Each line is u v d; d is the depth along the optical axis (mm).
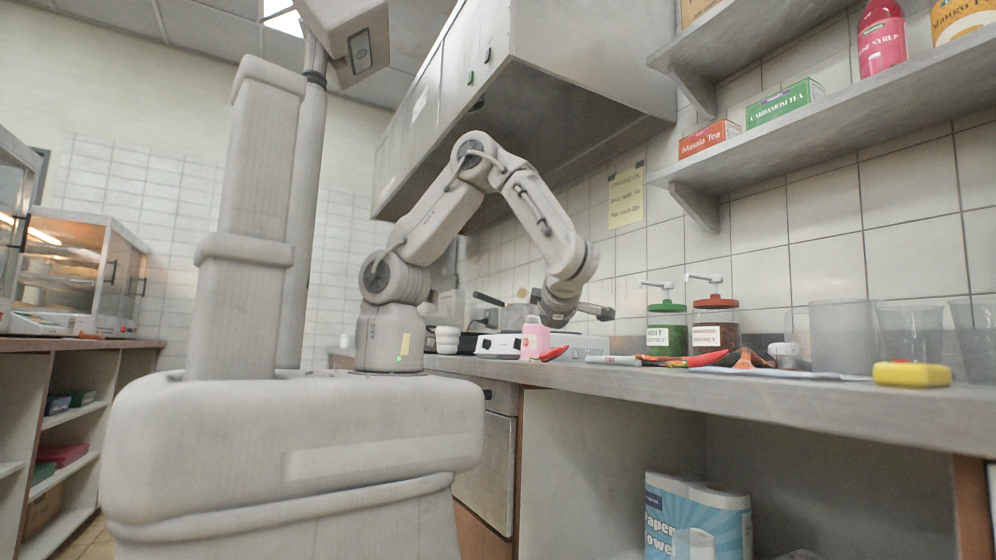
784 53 1116
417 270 697
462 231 2855
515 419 934
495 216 2455
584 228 1765
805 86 905
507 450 923
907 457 814
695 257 1284
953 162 808
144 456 415
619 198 1596
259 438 473
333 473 522
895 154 887
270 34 3090
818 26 1049
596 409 1015
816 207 1008
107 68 3048
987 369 740
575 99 1875
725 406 470
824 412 387
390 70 3424
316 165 760
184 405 437
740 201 1176
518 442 926
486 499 983
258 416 474
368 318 655
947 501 762
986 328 750
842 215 959
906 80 708
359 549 523
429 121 1695
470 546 1028
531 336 1005
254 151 546
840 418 376
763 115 978
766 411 432
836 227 967
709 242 1248
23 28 2860
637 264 1487
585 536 964
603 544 985
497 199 2454
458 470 643
